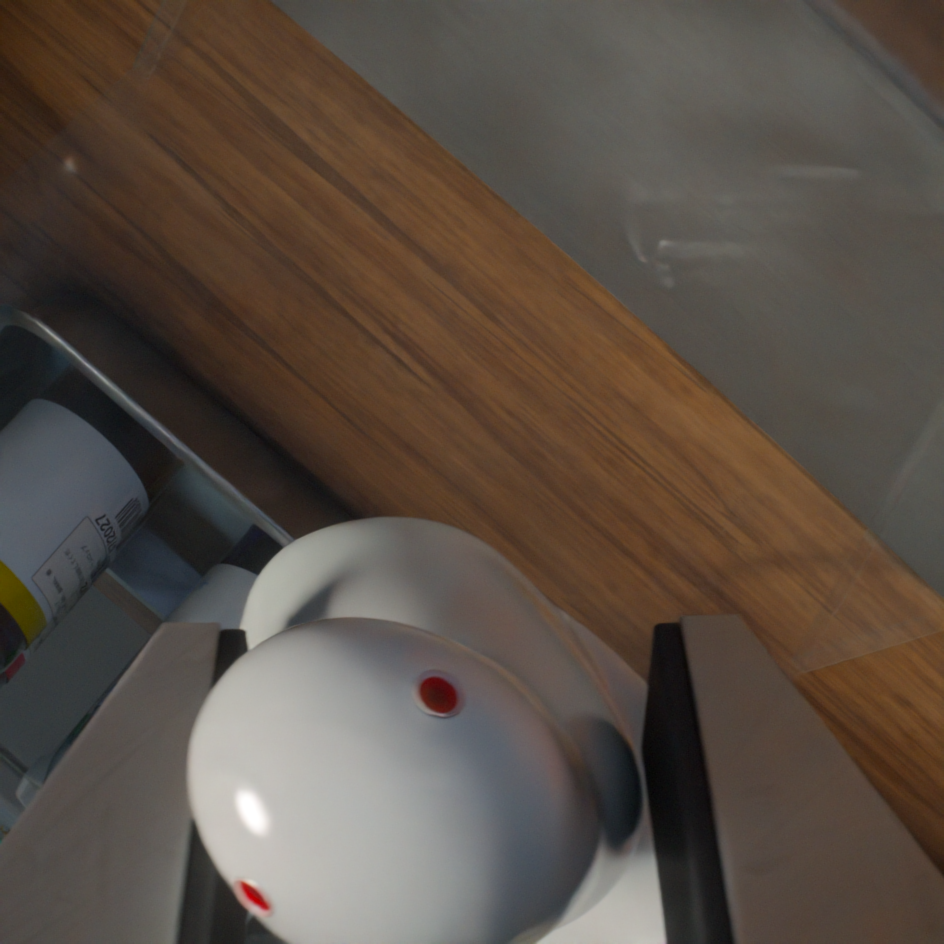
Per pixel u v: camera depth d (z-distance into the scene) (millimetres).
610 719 115
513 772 88
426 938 87
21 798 715
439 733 86
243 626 128
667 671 111
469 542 126
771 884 94
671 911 105
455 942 89
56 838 97
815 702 462
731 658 111
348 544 126
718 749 104
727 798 100
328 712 86
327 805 85
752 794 100
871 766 470
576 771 96
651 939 127
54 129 470
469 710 88
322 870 85
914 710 433
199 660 111
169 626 114
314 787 85
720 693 108
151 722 106
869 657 427
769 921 91
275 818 86
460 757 86
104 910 92
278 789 86
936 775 452
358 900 86
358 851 85
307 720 86
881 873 94
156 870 95
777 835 97
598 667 128
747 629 114
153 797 100
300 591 123
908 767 458
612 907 128
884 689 434
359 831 85
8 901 92
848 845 96
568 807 92
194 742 90
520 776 88
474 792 86
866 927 91
